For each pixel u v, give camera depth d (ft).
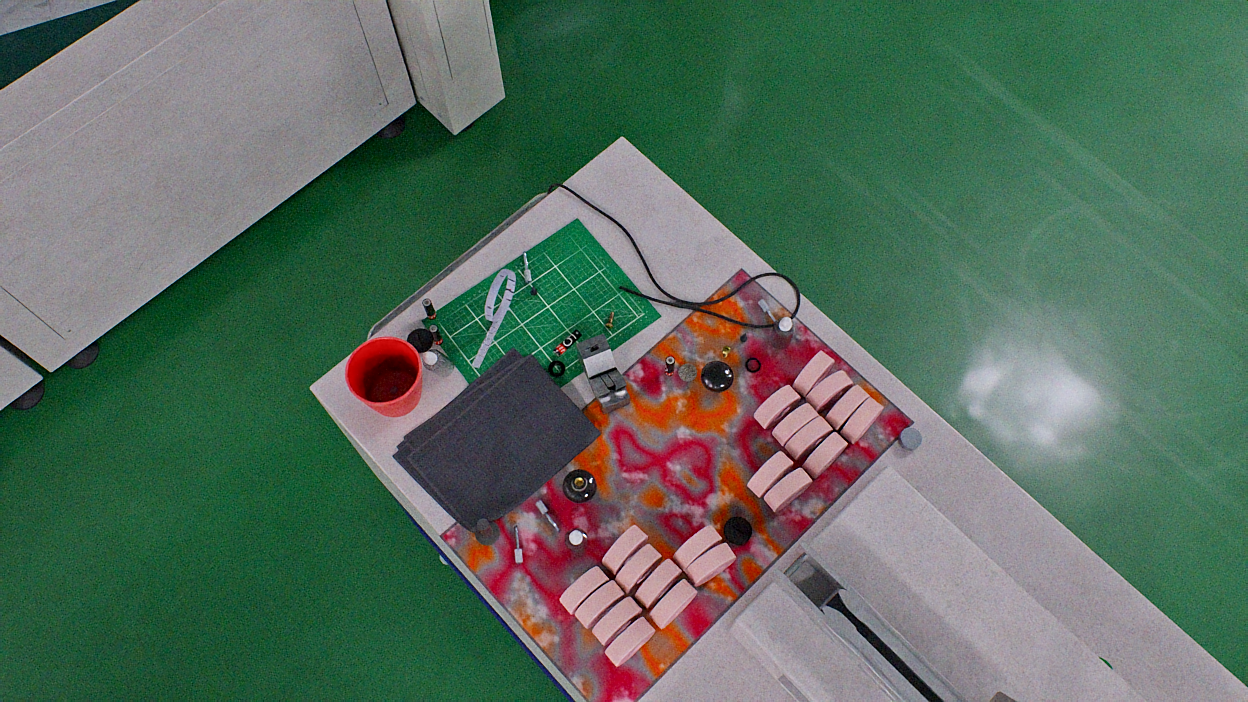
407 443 5.177
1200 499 8.400
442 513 5.048
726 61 10.127
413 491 5.092
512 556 4.962
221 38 7.376
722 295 5.497
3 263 7.364
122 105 7.159
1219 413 8.686
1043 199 9.502
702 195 9.537
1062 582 4.903
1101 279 9.180
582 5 10.405
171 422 8.703
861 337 8.974
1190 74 10.038
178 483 8.497
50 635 8.028
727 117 9.871
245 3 7.313
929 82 10.017
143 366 8.903
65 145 7.048
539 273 5.546
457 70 8.804
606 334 5.405
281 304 9.126
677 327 5.426
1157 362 8.868
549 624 4.837
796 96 9.961
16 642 8.009
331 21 8.035
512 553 4.968
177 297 9.158
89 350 8.892
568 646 4.798
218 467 8.548
